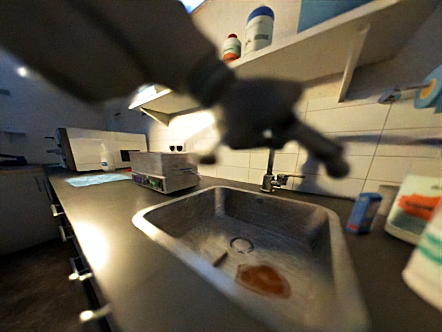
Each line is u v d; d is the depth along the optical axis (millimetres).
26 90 1227
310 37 292
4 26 79
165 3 103
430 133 345
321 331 124
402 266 197
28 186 1050
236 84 132
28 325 647
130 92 134
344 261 203
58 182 644
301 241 437
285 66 395
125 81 120
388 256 216
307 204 414
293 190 559
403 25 262
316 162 499
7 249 1064
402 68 354
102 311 192
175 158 471
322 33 282
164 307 143
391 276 181
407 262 204
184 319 133
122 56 108
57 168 1065
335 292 166
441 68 268
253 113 129
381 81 379
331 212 362
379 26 265
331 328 127
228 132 144
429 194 224
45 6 82
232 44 461
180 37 113
